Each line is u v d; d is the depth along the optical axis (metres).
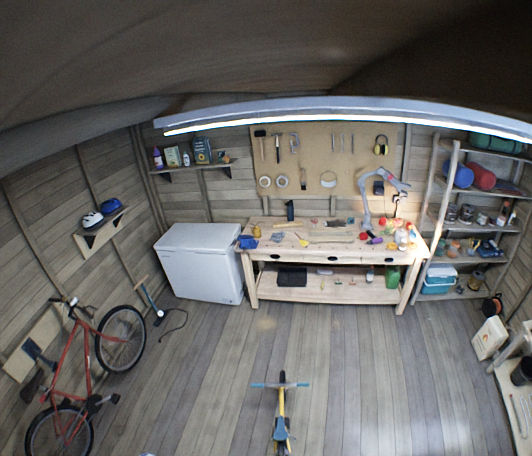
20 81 0.100
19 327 1.098
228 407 1.688
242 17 0.137
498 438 0.896
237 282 2.603
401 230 1.894
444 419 1.254
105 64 0.166
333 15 0.138
